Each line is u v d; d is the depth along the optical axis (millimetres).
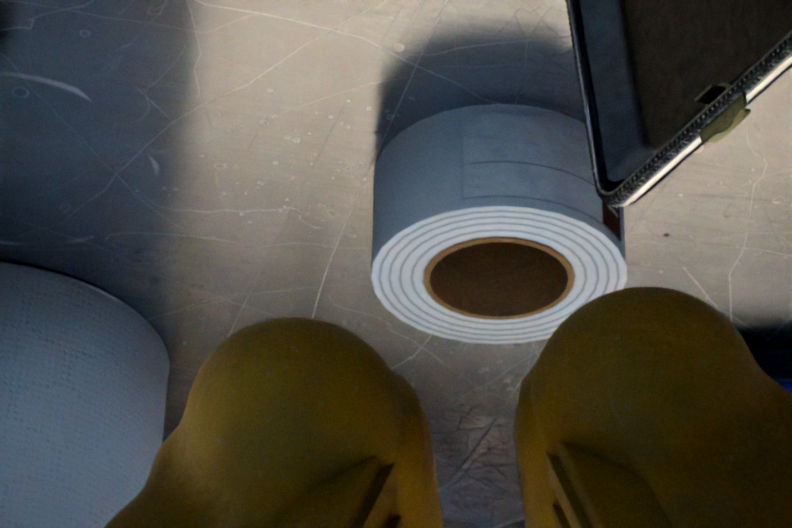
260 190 586
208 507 166
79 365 614
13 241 611
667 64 399
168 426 703
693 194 584
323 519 161
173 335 653
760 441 165
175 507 167
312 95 550
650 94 403
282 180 582
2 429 591
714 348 165
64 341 614
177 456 173
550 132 549
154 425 639
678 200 586
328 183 583
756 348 648
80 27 528
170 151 572
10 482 584
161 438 649
